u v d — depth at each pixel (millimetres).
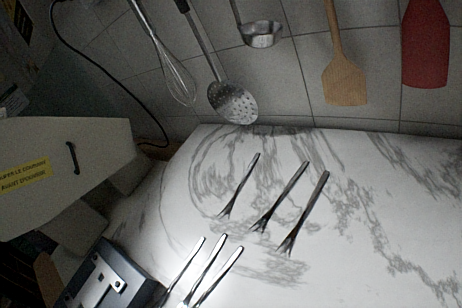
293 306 217
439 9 140
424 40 169
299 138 399
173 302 271
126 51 513
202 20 351
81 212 466
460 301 137
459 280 151
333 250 243
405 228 219
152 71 527
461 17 156
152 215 411
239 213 338
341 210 274
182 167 479
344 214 268
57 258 514
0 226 285
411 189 246
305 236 271
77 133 402
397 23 211
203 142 514
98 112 973
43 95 1389
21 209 320
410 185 250
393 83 270
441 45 162
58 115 1556
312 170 339
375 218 246
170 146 731
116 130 471
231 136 486
